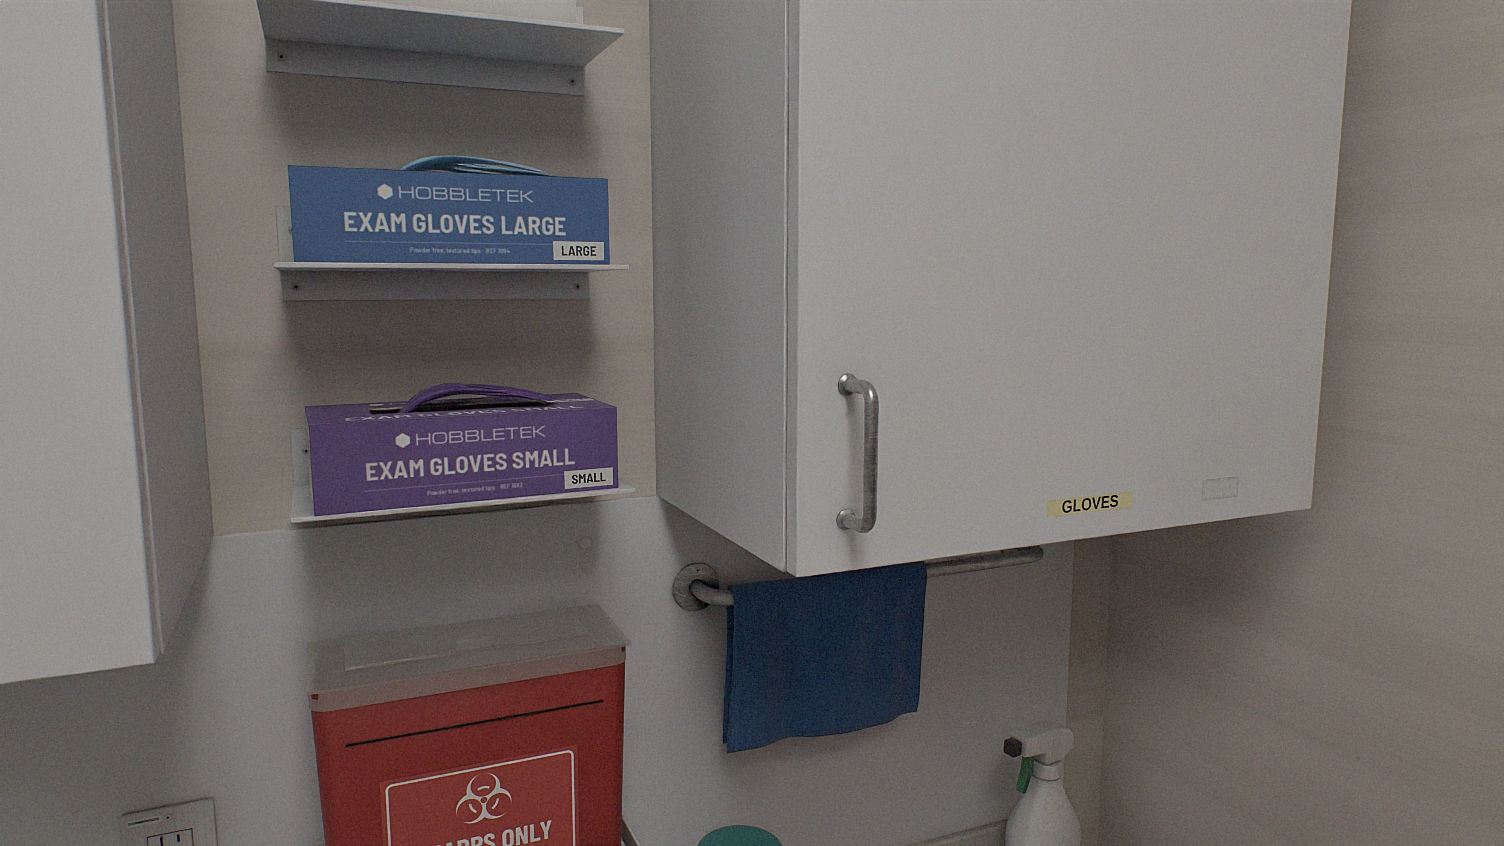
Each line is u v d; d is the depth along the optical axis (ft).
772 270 2.327
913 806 3.836
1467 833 2.876
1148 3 2.518
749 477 2.525
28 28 1.596
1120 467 2.680
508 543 3.057
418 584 2.961
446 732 2.656
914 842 3.861
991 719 3.941
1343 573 3.185
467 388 2.652
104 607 1.743
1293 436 2.946
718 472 2.725
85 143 1.646
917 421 2.393
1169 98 2.586
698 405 2.841
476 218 2.507
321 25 2.504
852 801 3.714
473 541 3.012
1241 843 3.609
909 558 2.434
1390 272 2.990
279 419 2.774
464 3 2.463
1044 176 2.454
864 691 3.403
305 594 2.835
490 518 3.024
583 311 3.087
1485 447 2.773
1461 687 2.869
